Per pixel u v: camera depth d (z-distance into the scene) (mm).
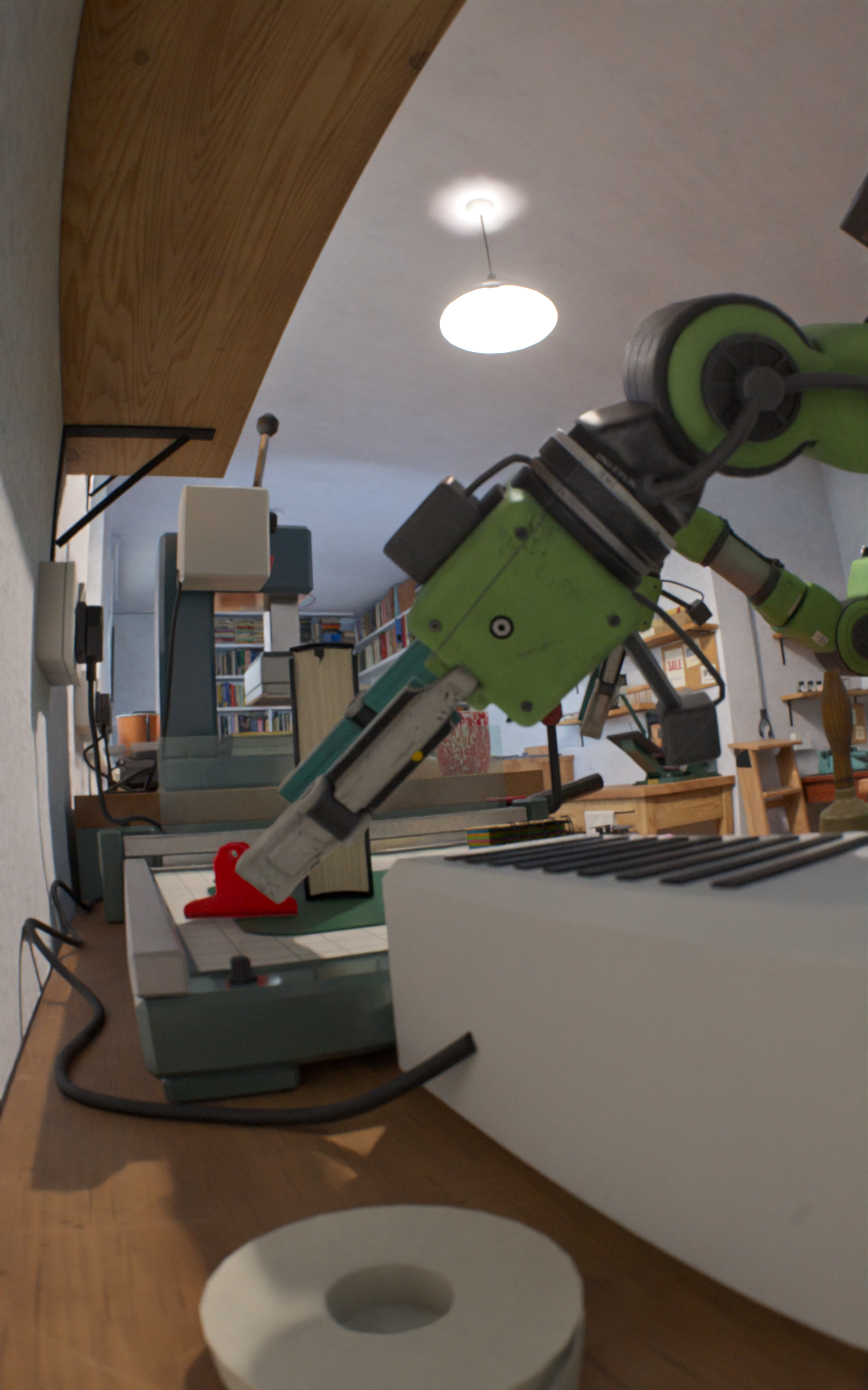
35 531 510
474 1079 175
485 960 170
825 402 216
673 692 282
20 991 332
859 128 1450
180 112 306
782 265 2274
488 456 4119
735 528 3486
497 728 5303
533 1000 149
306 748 420
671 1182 104
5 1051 261
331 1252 112
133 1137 183
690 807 3100
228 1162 172
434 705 260
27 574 477
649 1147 111
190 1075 213
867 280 2271
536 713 251
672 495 226
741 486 3573
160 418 683
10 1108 189
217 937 309
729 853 152
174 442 713
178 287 482
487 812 761
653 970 114
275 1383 70
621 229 2158
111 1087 222
